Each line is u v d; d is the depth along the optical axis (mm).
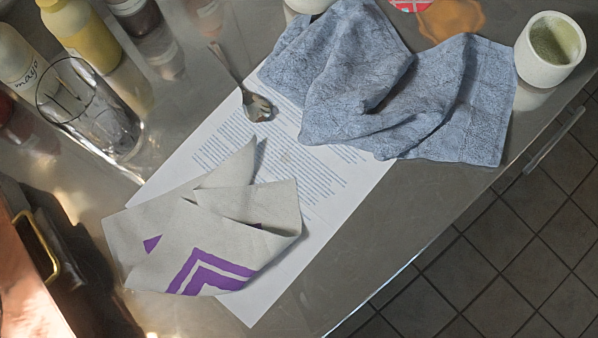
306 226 560
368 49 635
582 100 1525
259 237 528
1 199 461
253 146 581
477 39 663
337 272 541
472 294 1270
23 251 438
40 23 651
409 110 567
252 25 667
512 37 677
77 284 462
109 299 509
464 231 1345
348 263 546
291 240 535
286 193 574
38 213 490
